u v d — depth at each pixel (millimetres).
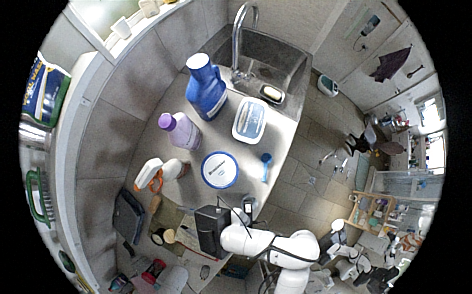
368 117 1329
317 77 1567
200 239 228
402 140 760
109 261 249
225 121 498
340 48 897
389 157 1238
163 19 253
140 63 303
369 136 948
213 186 356
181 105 511
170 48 390
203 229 235
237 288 796
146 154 476
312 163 1349
